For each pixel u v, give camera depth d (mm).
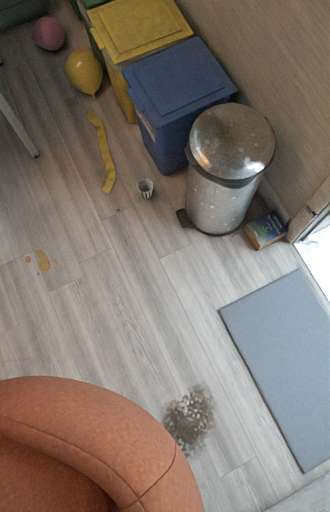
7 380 1224
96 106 2068
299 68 1206
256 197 1889
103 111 2057
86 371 1641
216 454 1536
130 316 1712
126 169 1945
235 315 1700
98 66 1978
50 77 2131
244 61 1501
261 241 1730
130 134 2010
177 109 1476
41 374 1639
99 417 1026
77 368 1645
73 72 1949
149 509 890
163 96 1492
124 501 908
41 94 2096
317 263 1776
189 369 1639
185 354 1659
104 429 993
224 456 1534
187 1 1740
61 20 2261
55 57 2175
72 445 974
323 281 1749
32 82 2122
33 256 1805
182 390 1613
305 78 1200
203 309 1719
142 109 1484
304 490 1459
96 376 1634
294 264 1780
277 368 1632
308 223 1557
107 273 1775
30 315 1718
